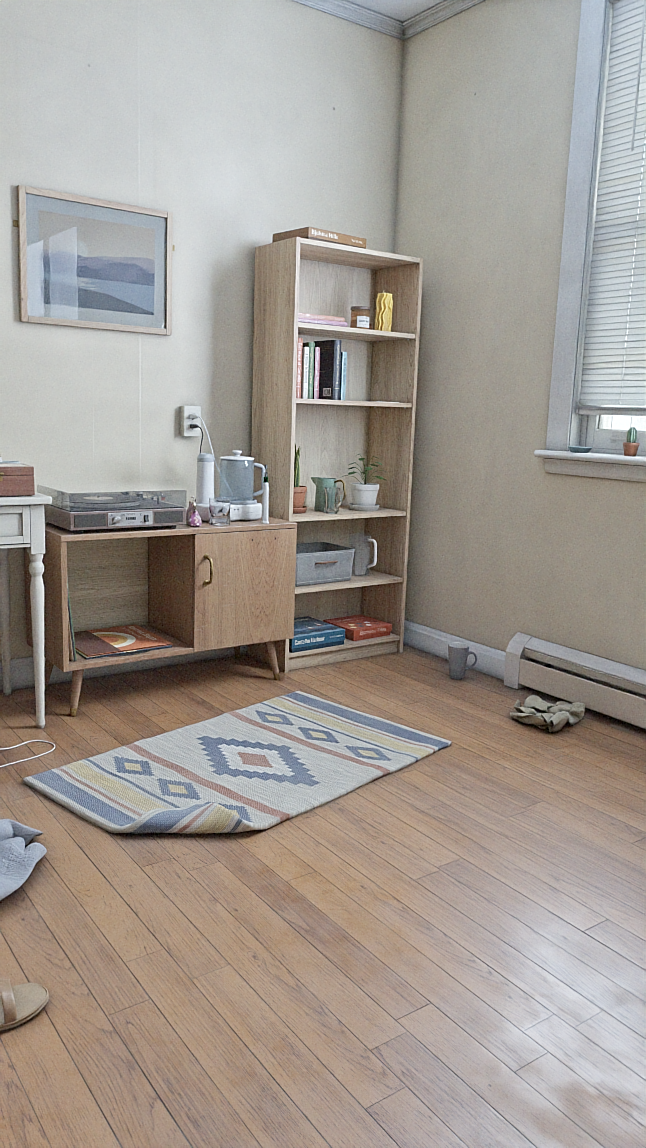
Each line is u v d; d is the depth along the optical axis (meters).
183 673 3.421
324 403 3.374
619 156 2.915
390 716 3.017
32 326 3.002
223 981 1.596
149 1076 1.364
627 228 2.911
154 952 1.673
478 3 3.327
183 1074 1.371
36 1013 1.484
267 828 2.174
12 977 1.587
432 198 3.616
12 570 3.104
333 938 1.737
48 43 2.880
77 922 1.761
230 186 3.339
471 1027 1.498
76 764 2.496
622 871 2.034
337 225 3.646
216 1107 1.308
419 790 2.433
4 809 2.235
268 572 3.226
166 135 3.161
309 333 3.515
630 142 2.875
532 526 3.315
